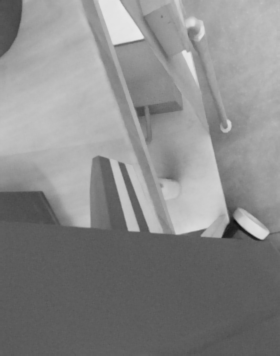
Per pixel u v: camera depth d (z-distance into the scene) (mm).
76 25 117
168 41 274
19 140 150
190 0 674
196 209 755
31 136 147
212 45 711
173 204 761
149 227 52
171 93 559
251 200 900
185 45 285
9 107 141
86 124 138
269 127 780
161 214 166
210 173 696
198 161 687
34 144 149
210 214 754
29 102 138
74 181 156
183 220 781
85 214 166
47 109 138
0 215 133
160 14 233
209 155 674
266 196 883
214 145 836
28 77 132
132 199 59
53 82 131
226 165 859
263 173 848
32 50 125
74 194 160
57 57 125
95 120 136
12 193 142
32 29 121
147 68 602
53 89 132
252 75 726
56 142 146
